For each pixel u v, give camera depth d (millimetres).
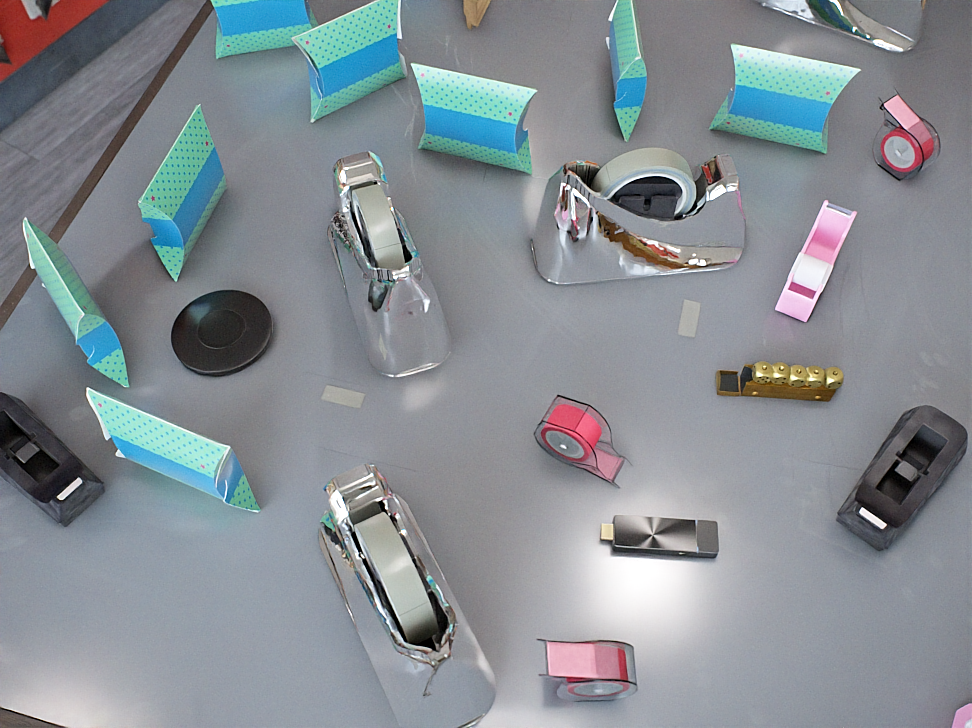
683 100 1148
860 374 938
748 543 843
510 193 1066
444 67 1179
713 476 878
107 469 881
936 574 827
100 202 1059
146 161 1093
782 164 1091
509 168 1087
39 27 2290
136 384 931
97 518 855
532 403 920
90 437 899
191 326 953
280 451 891
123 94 2401
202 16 1232
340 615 807
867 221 1045
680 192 942
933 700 769
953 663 785
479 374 937
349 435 901
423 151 1101
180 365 943
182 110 1138
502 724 760
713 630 801
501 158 1061
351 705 767
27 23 2256
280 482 874
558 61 1185
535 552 838
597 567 831
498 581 824
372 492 752
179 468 799
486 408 917
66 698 770
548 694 772
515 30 1217
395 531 708
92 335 871
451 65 1181
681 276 1003
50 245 887
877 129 1122
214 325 953
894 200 1062
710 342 958
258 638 797
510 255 1018
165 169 925
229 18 1128
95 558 834
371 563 739
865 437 900
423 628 704
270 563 832
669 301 986
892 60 1188
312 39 1034
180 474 809
